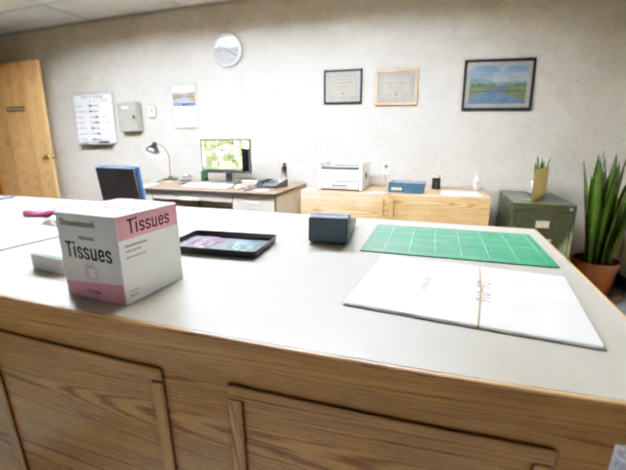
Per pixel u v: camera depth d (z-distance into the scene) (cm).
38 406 73.9
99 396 67.0
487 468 47.4
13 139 442.0
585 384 34.2
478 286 56.2
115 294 50.7
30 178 448.8
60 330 50.7
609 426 32.1
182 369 59.0
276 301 52.2
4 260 68.9
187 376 59.0
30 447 78.8
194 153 397.3
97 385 66.4
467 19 294.5
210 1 347.7
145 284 53.2
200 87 376.8
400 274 61.2
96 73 409.7
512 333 43.1
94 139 429.5
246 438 58.6
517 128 303.0
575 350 39.8
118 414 66.6
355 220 93.4
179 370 59.2
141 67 391.2
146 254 52.9
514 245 77.9
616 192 255.2
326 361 39.0
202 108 381.8
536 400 33.5
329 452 54.3
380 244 78.7
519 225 259.7
